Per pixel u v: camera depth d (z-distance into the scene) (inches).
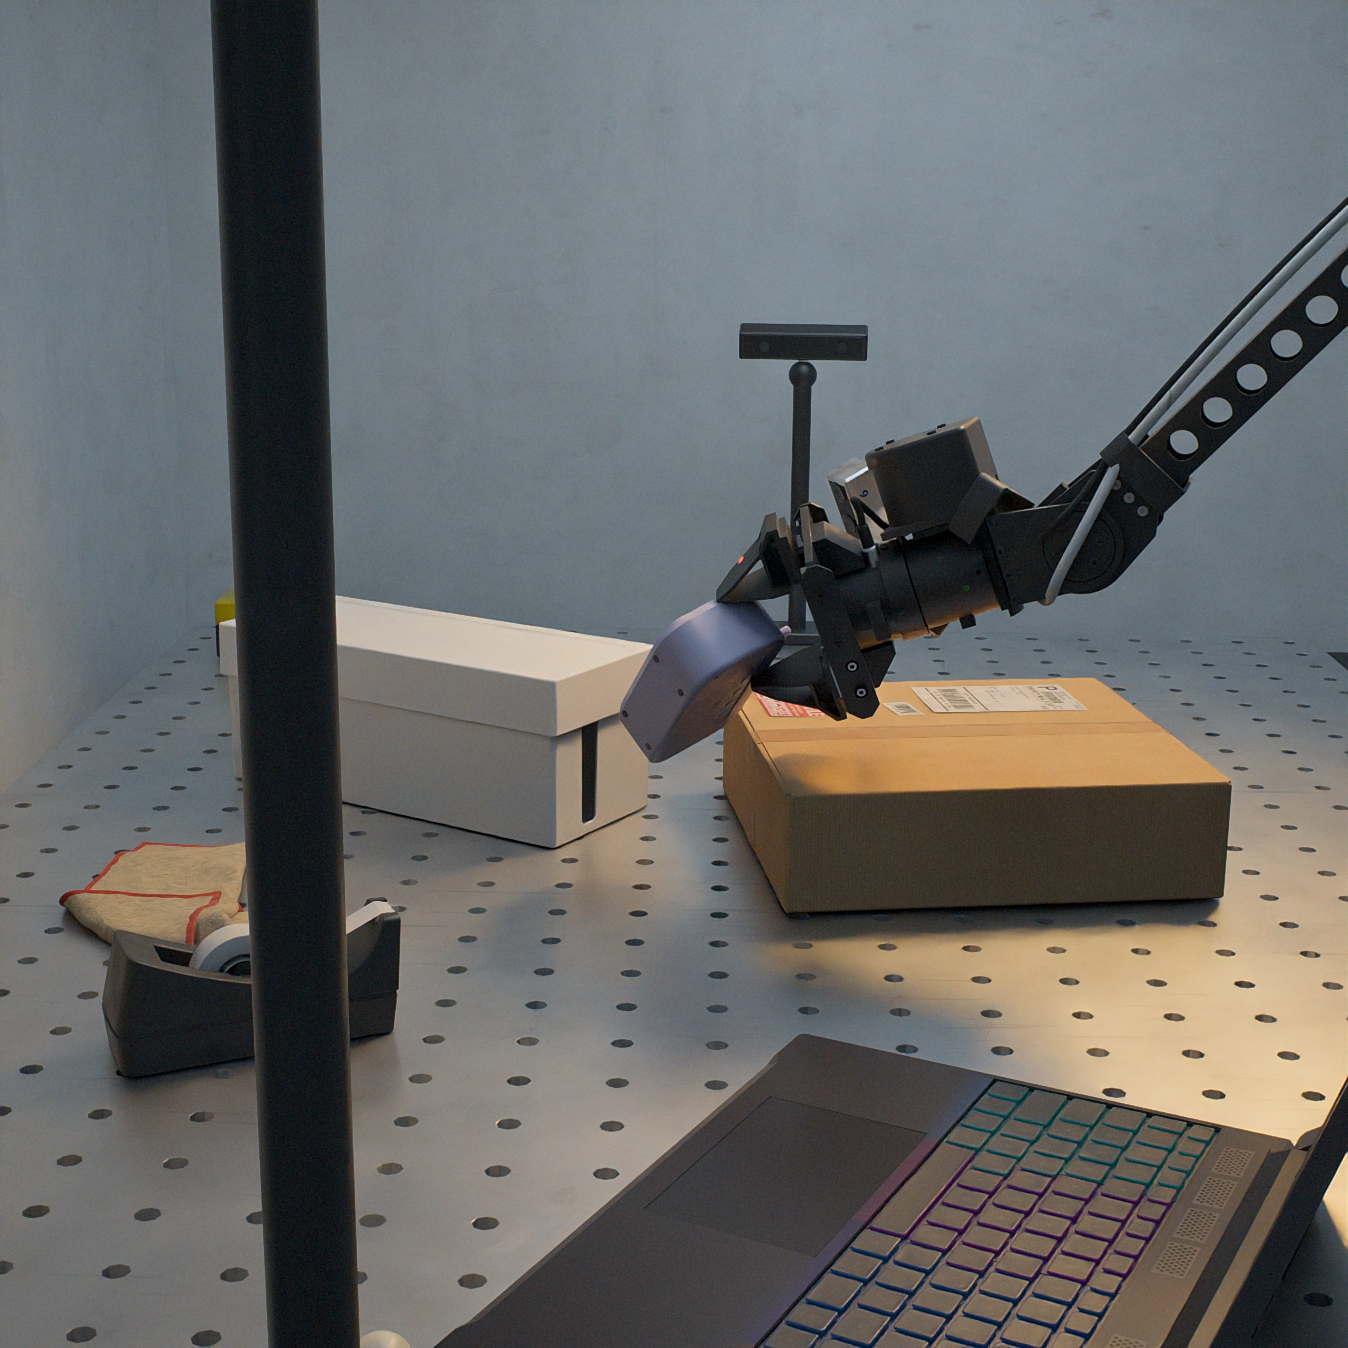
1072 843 52.39
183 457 89.72
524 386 88.49
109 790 61.87
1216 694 74.04
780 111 85.40
